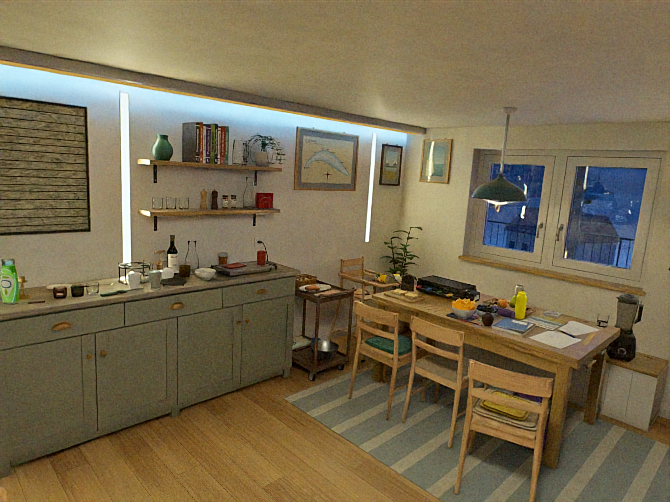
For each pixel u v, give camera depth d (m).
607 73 2.049
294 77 2.579
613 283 3.754
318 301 3.548
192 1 1.460
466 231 4.637
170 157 3.053
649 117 3.212
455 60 1.988
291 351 3.727
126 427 2.931
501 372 2.270
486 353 4.111
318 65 2.245
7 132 2.500
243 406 3.274
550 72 2.096
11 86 2.504
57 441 2.557
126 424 2.853
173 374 3.002
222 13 1.558
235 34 1.800
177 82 2.888
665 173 3.380
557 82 2.292
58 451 2.653
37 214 2.661
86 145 2.778
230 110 3.469
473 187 4.593
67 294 2.628
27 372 2.403
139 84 2.749
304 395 3.480
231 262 3.695
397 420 3.208
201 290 3.063
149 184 3.125
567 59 1.862
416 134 4.925
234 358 3.331
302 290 3.756
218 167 3.255
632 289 3.573
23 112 2.537
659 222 3.428
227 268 3.343
